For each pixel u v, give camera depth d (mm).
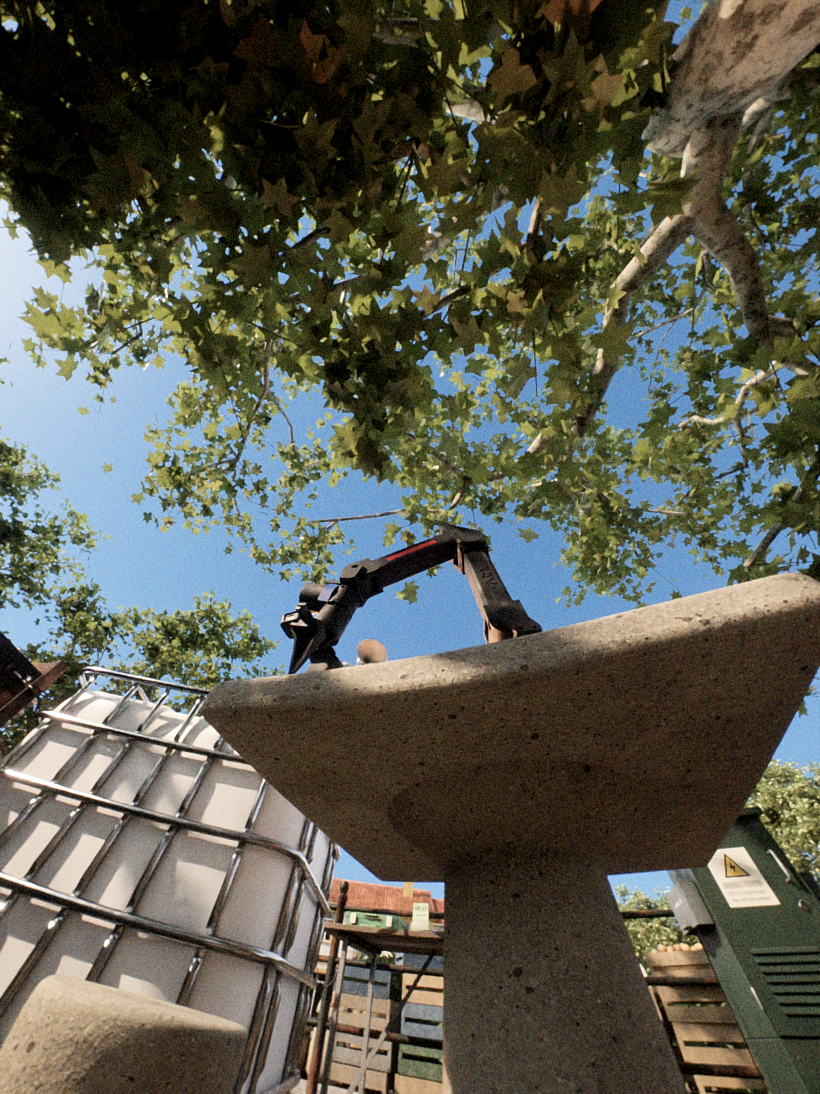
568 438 2476
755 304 1665
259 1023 557
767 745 318
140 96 1241
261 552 4794
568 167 1291
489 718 323
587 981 237
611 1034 210
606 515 5109
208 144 1220
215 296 1546
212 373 1790
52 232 1379
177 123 1167
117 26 999
